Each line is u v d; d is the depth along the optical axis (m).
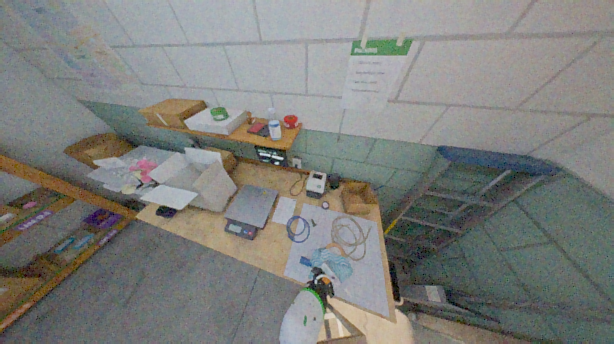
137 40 0.768
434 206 1.046
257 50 0.630
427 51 0.479
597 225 0.481
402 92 0.585
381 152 0.833
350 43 0.522
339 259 0.689
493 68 0.463
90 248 1.467
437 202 1.005
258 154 1.012
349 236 0.827
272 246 0.803
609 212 0.466
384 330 1.070
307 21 0.511
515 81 0.470
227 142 1.232
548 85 0.455
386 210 1.278
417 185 0.798
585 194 0.514
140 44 0.781
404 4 0.422
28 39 1.016
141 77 0.962
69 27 0.830
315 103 0.731
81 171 1.573
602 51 0.383
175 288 1.287
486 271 0.758
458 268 0.902
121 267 1.419
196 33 0.652
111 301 1.236
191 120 0.784
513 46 0.420
